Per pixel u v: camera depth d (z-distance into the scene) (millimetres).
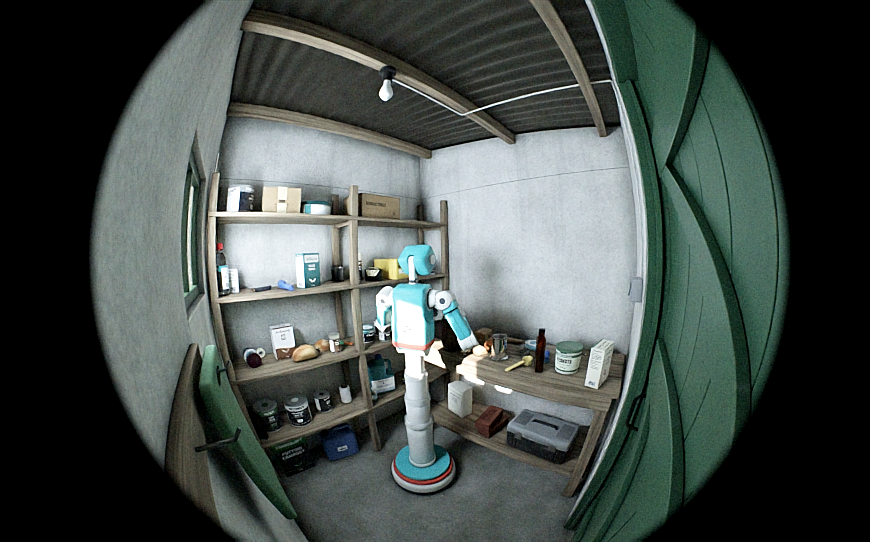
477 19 510
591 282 1200
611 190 1092
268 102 943
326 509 757
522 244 1486
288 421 1069
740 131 77
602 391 771
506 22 509
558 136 1263
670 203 456
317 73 786
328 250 1487
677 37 93
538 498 855
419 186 2069
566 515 671
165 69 84
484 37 602
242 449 231
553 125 1227
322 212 1190
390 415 1820
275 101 972
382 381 1536
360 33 575
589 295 1208
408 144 1778
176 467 63
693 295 277
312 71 778
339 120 1355
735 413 57
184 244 464
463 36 613
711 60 71
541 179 1370
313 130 1346
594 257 1185
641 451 321
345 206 1482
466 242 1778
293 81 810
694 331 247
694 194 258
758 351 64
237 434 168
